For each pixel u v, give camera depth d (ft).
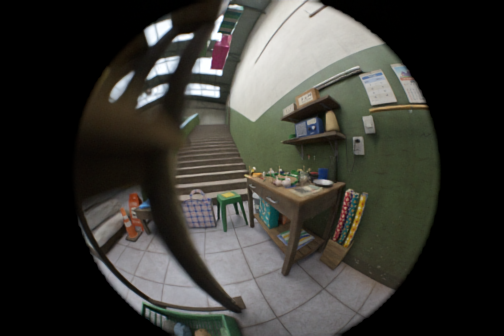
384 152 0.953
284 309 0.744
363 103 1.100
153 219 0.304
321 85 1.884
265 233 3.777
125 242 1.219
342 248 1.446
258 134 6.735
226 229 3.891
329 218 2.170
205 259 2.275
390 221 0.703
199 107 25.002
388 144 0.828
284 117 3.037
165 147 0.357
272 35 2.422
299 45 1.710
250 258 2.509
